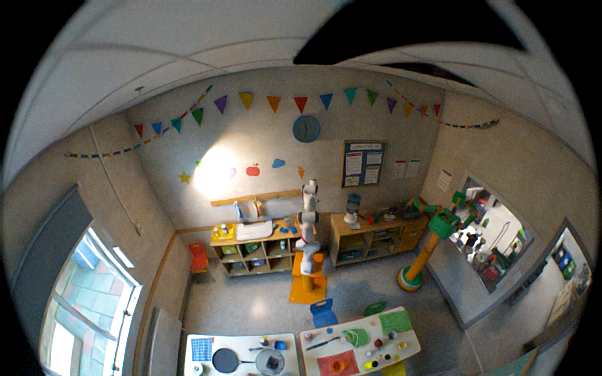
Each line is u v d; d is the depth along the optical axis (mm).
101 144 941
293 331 1978
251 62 973
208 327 1963
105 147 1004
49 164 350
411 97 1635
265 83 1444
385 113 1759
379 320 1577
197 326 1952
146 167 1693
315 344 1450
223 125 1632
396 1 111
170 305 1835
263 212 2398
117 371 589
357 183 2302
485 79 419
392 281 2435
